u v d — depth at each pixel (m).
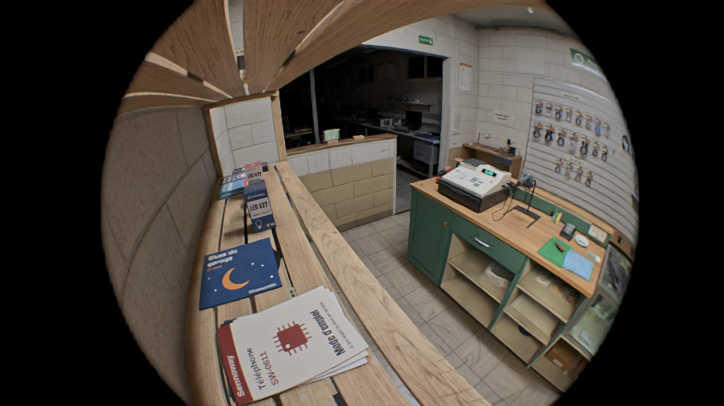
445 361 0.253
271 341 0.276
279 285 0.388
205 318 0.302
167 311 0.246
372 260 2.338
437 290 1.919
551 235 1.090
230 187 0.785
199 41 0.109
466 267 1.617
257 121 1.825
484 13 1.903
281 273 0.421
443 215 1.607
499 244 1.194
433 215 1.711
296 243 0.511
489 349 1.317
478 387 1.062
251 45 0.174
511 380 1.032
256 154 1.948
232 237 0.532
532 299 1.278
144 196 0.269
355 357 0.264
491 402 0.925
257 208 0.528
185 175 0.537
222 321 0.304
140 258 0.215
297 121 12.326
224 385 0.305
